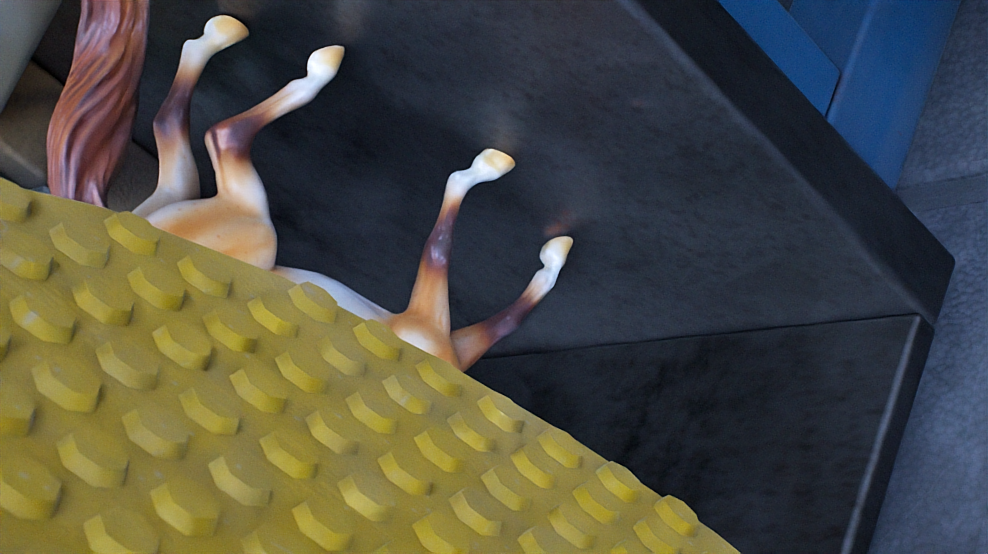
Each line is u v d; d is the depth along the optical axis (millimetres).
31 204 83
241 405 79
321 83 579
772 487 587
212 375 79
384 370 91
